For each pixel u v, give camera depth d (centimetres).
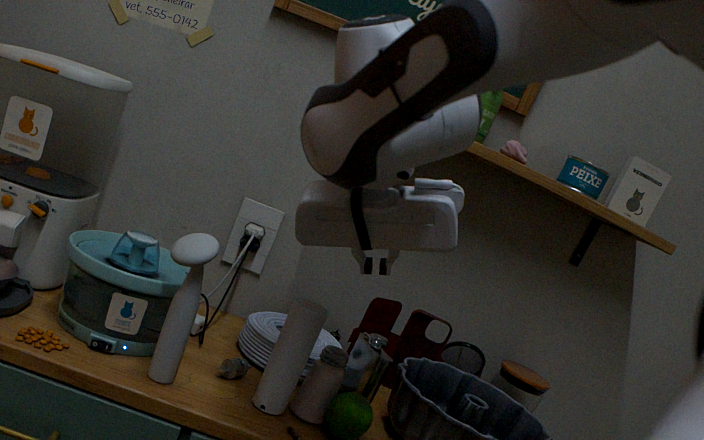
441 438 89.5
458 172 107.2
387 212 74.9
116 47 100.5
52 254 94.6
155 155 108.8
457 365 114.3
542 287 115.6
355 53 60.7
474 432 86.6
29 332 84.4
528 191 107.8
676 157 102.5
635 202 99.0
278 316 110.9
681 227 108.2
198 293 80.7
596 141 102.7
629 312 116.5
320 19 95.4
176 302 80.7
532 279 115.1
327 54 99.6
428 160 60.6
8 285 92.8
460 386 109.2
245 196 111.4
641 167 96.5
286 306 120.5
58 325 89.5
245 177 109.9
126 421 83.4
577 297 116.0
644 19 25.6
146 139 107.6
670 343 118.7
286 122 105.2
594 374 122.9
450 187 72.8
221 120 105.6
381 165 57.6
